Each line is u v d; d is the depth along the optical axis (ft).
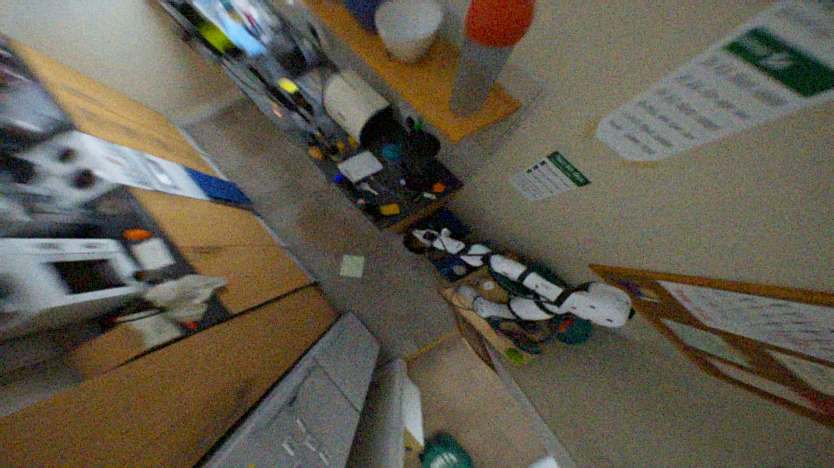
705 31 0.649
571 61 0.964
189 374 2.117
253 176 6.168
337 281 5.714
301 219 5.969
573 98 1.073
